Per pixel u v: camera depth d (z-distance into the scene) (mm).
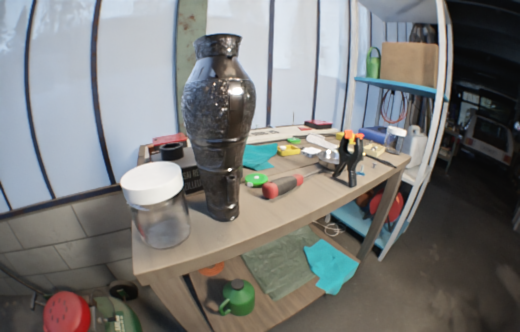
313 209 322
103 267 709
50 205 487
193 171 340
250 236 260
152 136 720
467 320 412
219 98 180
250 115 212
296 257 925
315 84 1081
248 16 715
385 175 481
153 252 213
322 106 1194
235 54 193
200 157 238
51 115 419
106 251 702
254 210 317
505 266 552
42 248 461
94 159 599
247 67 829
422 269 900
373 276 940
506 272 498
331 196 362
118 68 532
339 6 939
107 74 515
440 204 1596
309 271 837
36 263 432
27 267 385
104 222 664
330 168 460
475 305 465
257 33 777
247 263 882
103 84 521
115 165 664
